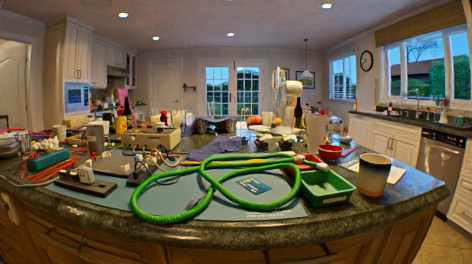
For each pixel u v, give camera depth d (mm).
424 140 1320
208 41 4464
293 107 1286
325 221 304
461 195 732
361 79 3290
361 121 2570
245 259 323
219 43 4667
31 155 411
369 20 2391
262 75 5158
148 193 410
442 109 1395
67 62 2255
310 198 366
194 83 5225
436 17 1283
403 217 276
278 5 2433
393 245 319
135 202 344
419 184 342
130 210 332
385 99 2653
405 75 2137
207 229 308
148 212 335
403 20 1870
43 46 2135
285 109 1141
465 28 867
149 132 773
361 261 326
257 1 2355
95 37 3181
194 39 4255
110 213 316
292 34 3723
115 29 3087
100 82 3525
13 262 415
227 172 555
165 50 5103
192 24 3264
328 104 4819
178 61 5157
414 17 1638
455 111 1182
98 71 3419
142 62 5195
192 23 3212
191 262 327
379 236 320
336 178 418
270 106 5237
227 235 300
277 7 2502
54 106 2235
